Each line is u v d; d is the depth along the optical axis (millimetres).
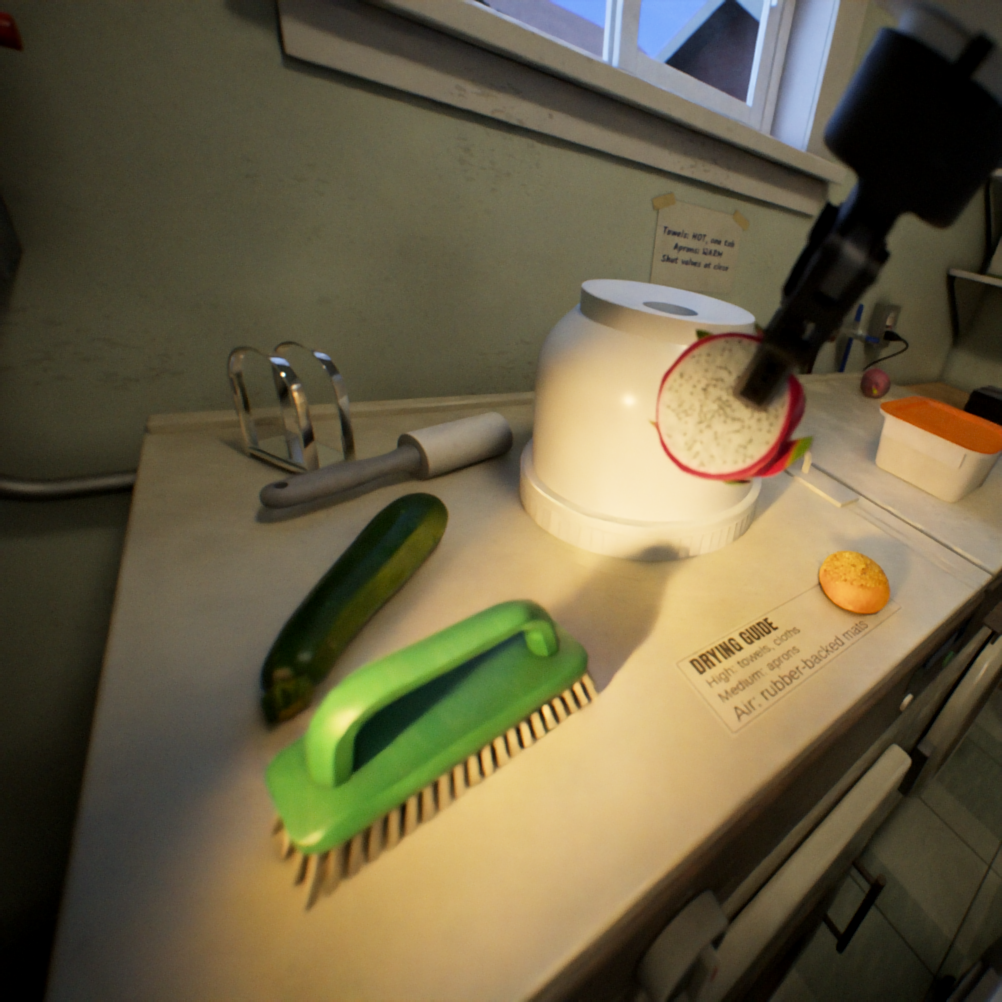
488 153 643
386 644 339
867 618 472
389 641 341
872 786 559
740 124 819
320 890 223
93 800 234
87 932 198
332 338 618
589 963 239
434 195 624
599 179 752
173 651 304
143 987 189
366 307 627
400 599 375
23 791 607
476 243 679
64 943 194
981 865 1206
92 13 415
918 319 1643
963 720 844
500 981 210
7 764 586
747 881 413
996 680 1142
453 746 252
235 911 212
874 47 195
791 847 483
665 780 299
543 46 593
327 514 439
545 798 276
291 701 278
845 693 387
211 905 212
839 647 430
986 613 675
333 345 621
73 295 471
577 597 416
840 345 1396
